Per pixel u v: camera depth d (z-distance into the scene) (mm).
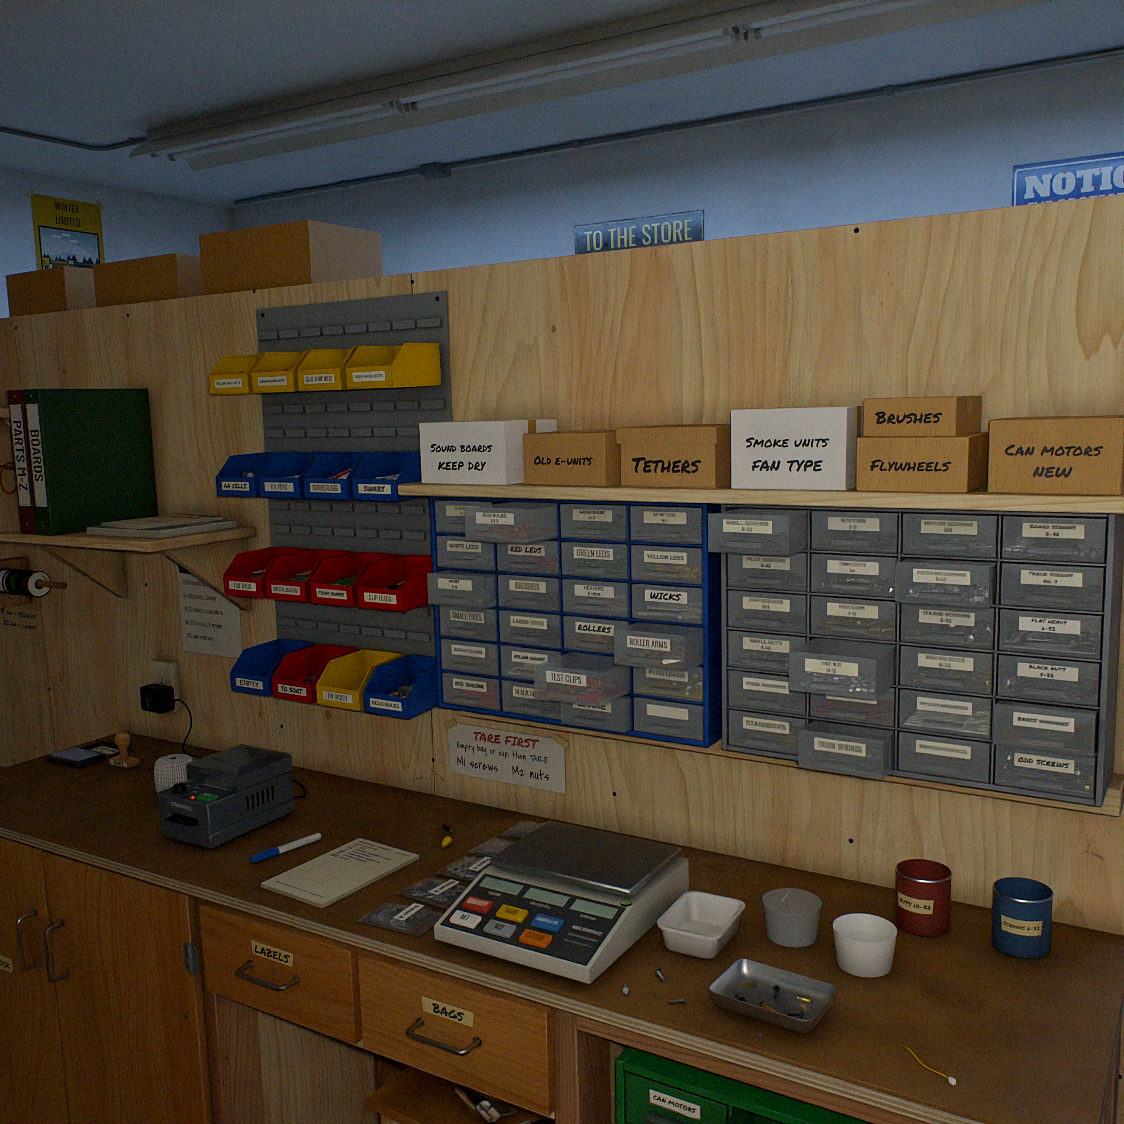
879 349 1572
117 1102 1970
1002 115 3879
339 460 2074
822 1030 1300
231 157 4298
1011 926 1452
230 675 2176
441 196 5174
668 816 1863
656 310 1746
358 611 2166
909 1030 1295
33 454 2214
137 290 2557
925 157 4031
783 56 3541
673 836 1863
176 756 2174
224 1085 1842
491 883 1588
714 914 1571
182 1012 1832
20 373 2639
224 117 4023
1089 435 1291
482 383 1940
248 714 2381
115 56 3361
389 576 2038
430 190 5203
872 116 4109
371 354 1963
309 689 2066
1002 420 1344
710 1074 1390
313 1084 2041
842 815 1699
